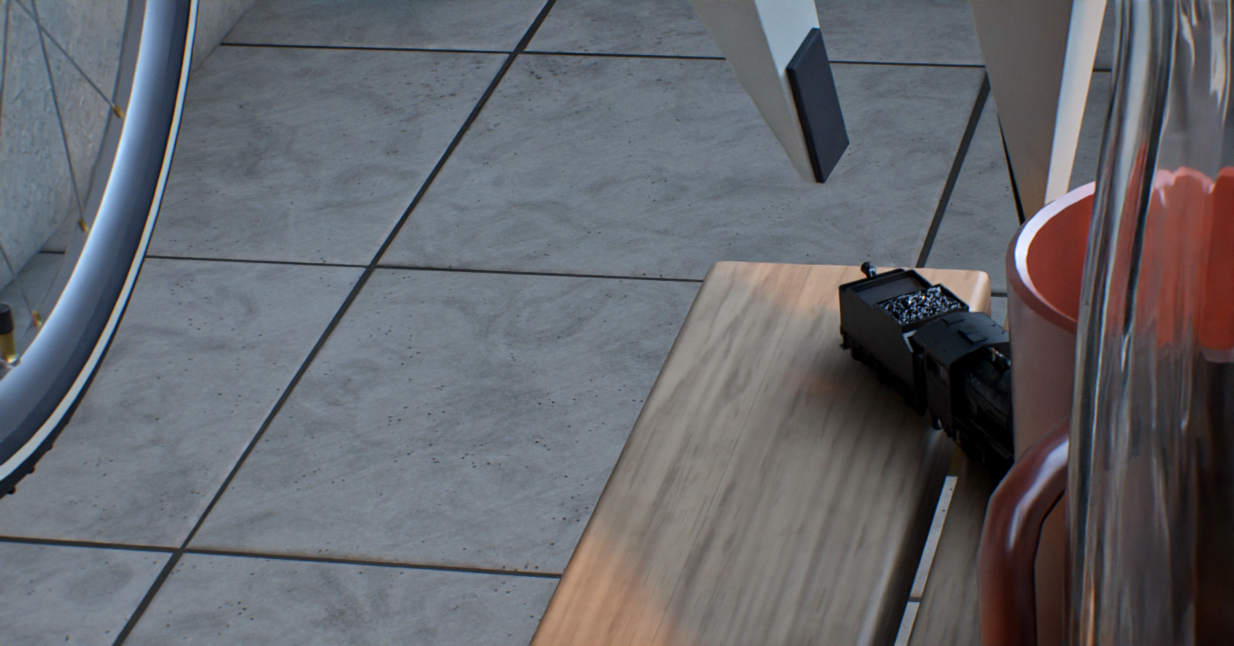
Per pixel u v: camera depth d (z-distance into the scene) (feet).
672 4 9.591
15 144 8.258
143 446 7.479
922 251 8.084
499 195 8.520
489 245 8.264
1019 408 1.923
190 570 6.994
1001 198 8.304
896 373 2.370
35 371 5.682
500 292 8.031
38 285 8.247
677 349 2.493
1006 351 2.296
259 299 8.093
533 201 8.473
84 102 8.654
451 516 7.109
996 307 7.782
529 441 7.372
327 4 9.766
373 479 7.273
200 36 9.415
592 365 7.667
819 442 2.351
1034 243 1.951
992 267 7.970
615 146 8.737
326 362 7.774
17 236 8.293
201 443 7.473
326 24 9.628
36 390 5.680
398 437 7.431
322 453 7.392
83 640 6.779
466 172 8.659
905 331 2.341
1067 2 1.904
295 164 8.780
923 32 9.268
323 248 8.314
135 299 8.140
